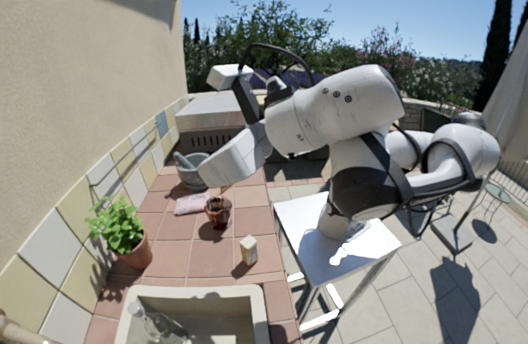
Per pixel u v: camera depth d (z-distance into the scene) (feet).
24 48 0.563
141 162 2.612
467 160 0.743
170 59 3.777
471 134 0.797
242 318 1.728
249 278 1.678
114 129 1.947
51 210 0.912
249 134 0.857
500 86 2.814
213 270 1.726
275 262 1.851
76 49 1.111
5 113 0.520
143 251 1.553
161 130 3.407
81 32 1.112
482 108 18.327
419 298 3.437
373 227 2.202
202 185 2.853
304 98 0.749
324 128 0.738
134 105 2.425
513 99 2.365
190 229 2.178
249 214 2.466
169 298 1.387
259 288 1.554
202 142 3.748
